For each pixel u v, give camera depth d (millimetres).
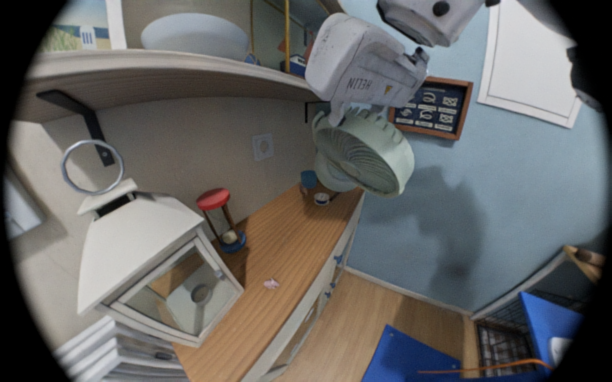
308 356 518
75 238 87
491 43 171
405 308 694
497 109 244
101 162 116
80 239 94
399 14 71
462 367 307
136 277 72
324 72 97
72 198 84
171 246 101
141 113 151
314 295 322
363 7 312
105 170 123
